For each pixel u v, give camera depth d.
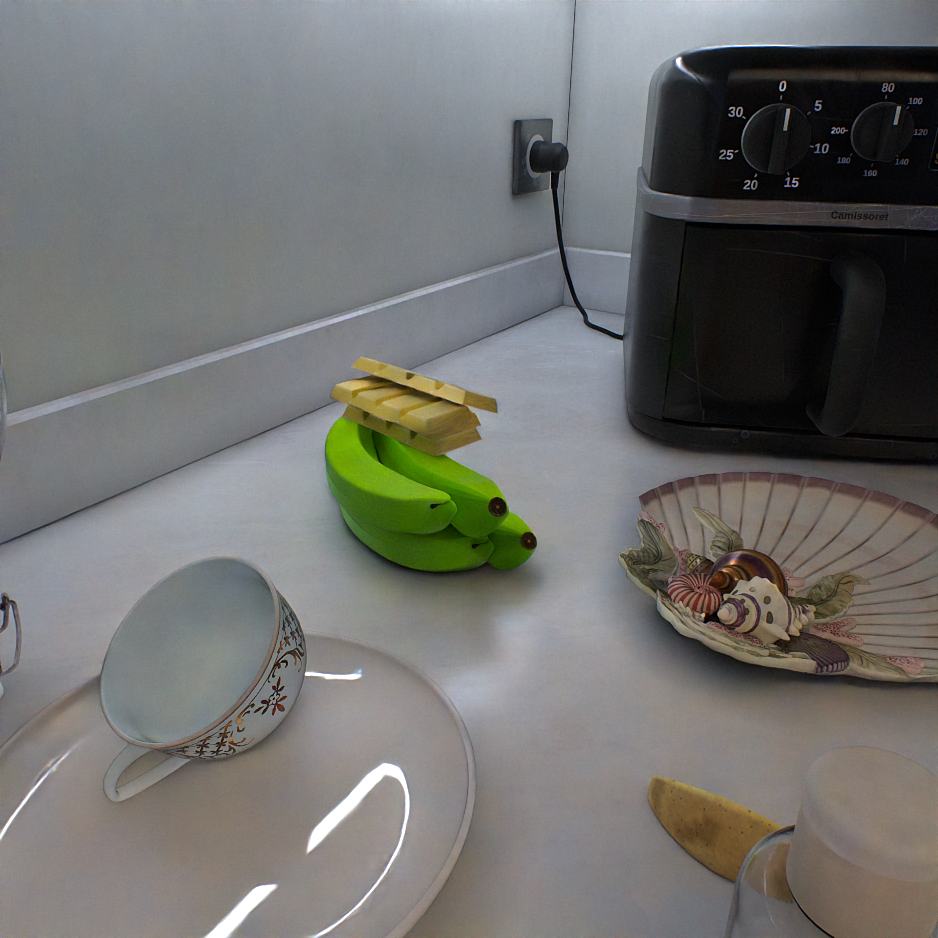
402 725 0.377
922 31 0.834
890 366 0.625
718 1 0.925
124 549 0.535
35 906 0.293
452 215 0.901
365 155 0.761
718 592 0.441
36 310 0.534
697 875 0.319
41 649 0.440
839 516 0.558
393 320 0.833
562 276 1.129
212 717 0.375
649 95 0.765
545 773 0.365
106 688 0.347
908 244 0.588
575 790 0.357
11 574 0.507
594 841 0.333
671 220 0.620
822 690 0.418
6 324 0.520
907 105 0.554
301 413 0.751
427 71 0.806
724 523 0.547
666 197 0.617
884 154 0.540
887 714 0.403
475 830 0.337
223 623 0.393
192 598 0.382
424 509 0.459
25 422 0.531
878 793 0.195
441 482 0.486
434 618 0.470
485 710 0.402
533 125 0.980
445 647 0.446
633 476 0.646
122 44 0.540
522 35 0.930
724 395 0.655
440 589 0.498
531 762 0.371
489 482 0.482
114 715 0.339
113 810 0.333
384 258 0.820
